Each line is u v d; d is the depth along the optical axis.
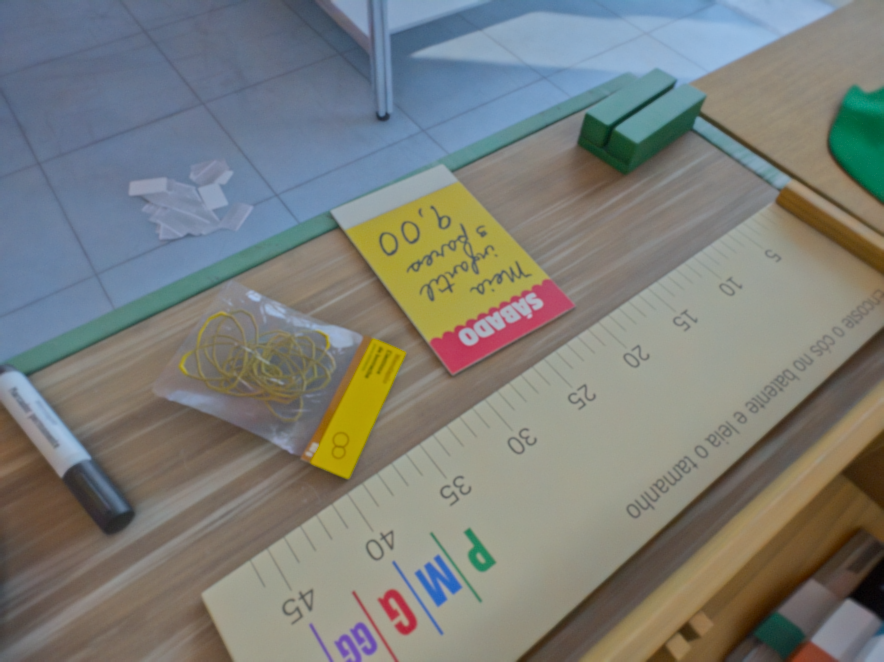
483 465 0.345
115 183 1.498
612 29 1.966
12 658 0.292
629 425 0.361
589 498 0.335
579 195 0.486
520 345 0.403
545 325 0.412
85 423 0.362
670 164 0.511
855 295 0.423
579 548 0.319
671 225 0.470
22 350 1.219
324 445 0.352
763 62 0.600
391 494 0.334
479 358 0.392
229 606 0.299
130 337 0.398
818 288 0.426
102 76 1.748
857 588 0.289
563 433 0.357
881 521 0.333
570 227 0.466
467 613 0.300
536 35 1.933
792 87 0.577
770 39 1.959
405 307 0.414
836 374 0.396
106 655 0.294
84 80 1.735
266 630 0.294
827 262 0.440
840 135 0.530
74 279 1.325
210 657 0.294
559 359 0.387
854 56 0.611
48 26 1.889
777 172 0.507
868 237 0.430
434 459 0.346
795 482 0.264
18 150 1.558
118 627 0.301
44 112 1.648
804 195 0.454
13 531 0.326
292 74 1.777
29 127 1.611
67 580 0.312
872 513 0.335
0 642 0.295
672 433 0.359
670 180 0.499
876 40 0.630
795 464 0.333
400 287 0.423
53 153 1.555
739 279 0.429
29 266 1.342
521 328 0.407
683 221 0.473
